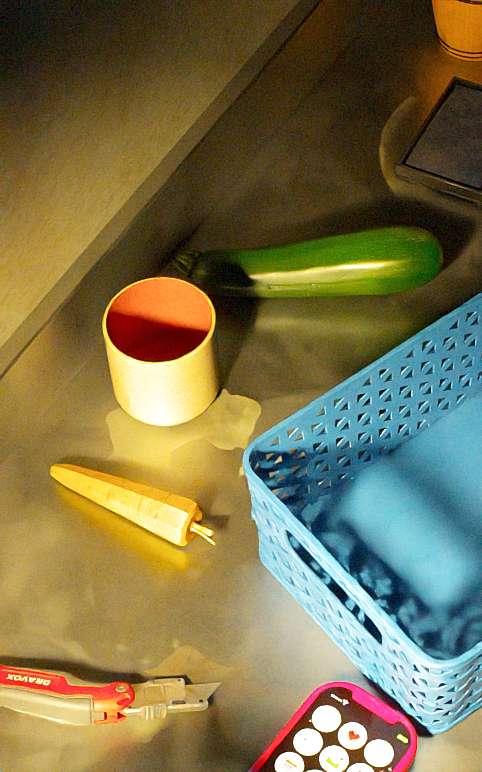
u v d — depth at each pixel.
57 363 1.119
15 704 1.002
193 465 1.105
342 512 1.066
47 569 1.073
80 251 1.108
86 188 1.074
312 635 1.028
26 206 1.018
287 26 1.204
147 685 1.010
